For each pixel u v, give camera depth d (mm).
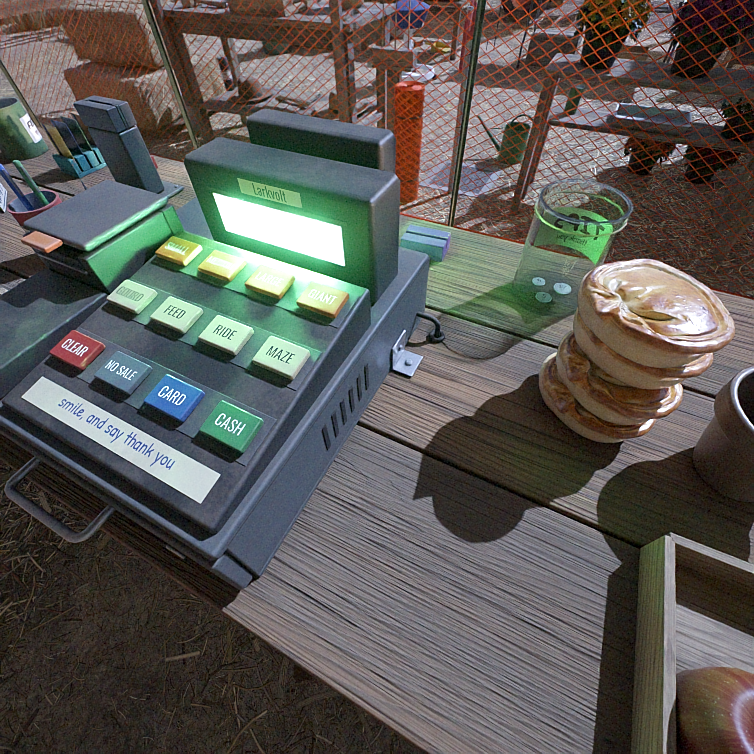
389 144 358
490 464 399
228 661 1046
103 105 644
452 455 406
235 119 3577
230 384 313
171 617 1113
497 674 293
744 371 341
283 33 2342
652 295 319
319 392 332
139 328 354
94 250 369
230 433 281
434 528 360
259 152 379
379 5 2426
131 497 281
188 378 319
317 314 342
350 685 291
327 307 335
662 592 291
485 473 393
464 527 360
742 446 314
